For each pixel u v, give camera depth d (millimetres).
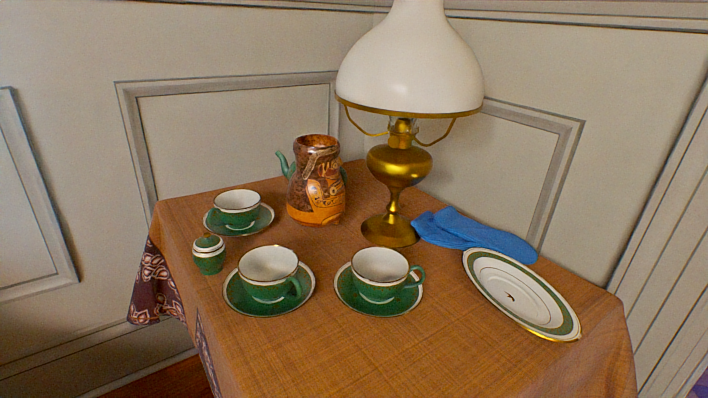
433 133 971
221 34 852
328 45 1018
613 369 618
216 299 563
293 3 906
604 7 590
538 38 699
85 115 766
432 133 974
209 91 882
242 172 1024
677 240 573
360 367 469
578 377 604
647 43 567
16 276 812
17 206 762
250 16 872
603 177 659
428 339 515
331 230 754
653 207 582
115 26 735
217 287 587
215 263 598
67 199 809
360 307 548
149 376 1074
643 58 575
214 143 946
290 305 545
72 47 711
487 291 575
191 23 809
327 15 981
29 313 858
